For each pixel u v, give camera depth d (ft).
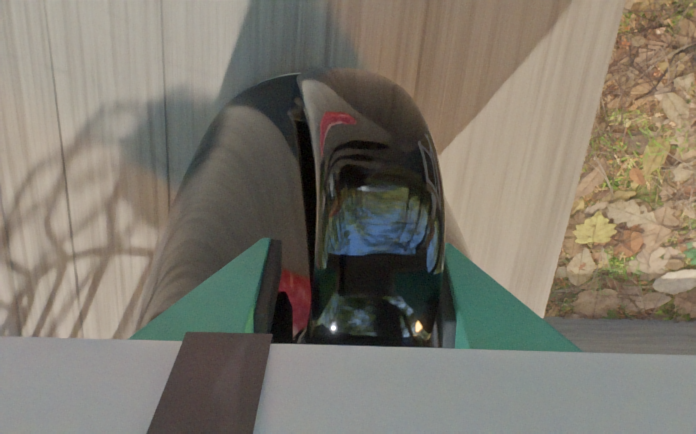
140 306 0.715
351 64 0.919
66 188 0.982
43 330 1.092
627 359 0.325
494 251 1.064
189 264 0.670
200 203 0.736
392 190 0.499
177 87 0.923
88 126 0.942
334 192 0.498
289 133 0.777
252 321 0.497
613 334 4.558
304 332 0.570
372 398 0.298
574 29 0.912
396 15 0.893
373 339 0.512
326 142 0.518
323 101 0.554
